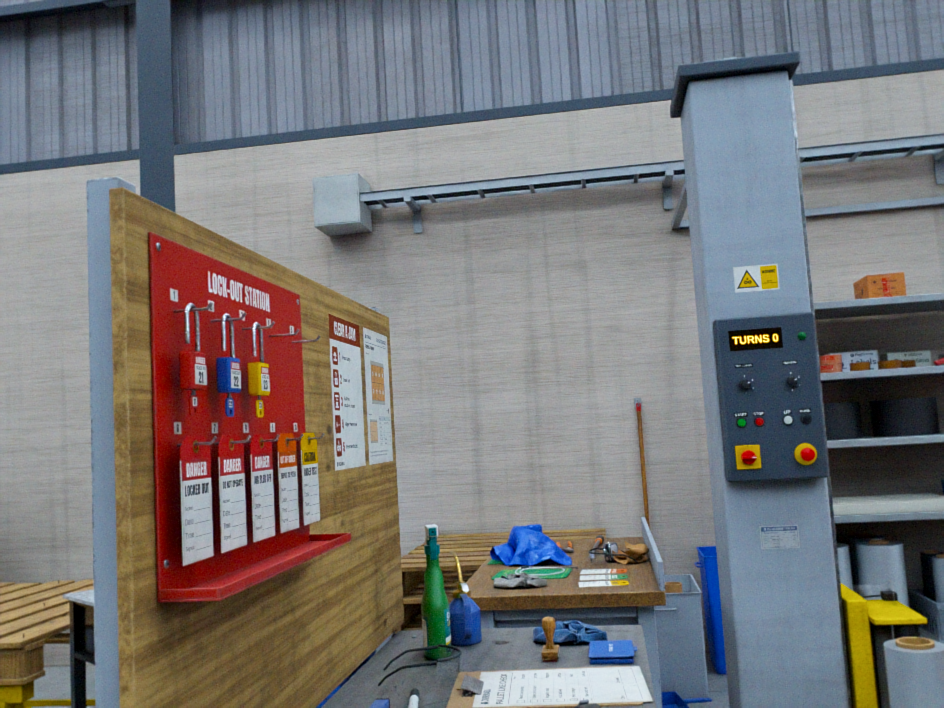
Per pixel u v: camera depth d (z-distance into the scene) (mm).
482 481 5183
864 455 4870
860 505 4350
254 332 1232
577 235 5219
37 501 5608
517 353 5215
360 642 1721
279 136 5564
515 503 5143
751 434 2543
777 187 2659
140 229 998
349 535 1447
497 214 5304
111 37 6031
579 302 5184
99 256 987
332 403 1652
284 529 1294
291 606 1373
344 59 5787
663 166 4914
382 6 5747
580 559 3092
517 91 5556
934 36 5194
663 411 5057
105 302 981
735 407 2556
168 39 5737
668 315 5098
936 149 4889
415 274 5351
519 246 5267
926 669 2224
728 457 2548
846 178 5009
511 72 5576
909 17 5254
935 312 4876
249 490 1235
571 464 5112
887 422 4497
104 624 950
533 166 5295
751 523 2589
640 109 5224
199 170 5629
